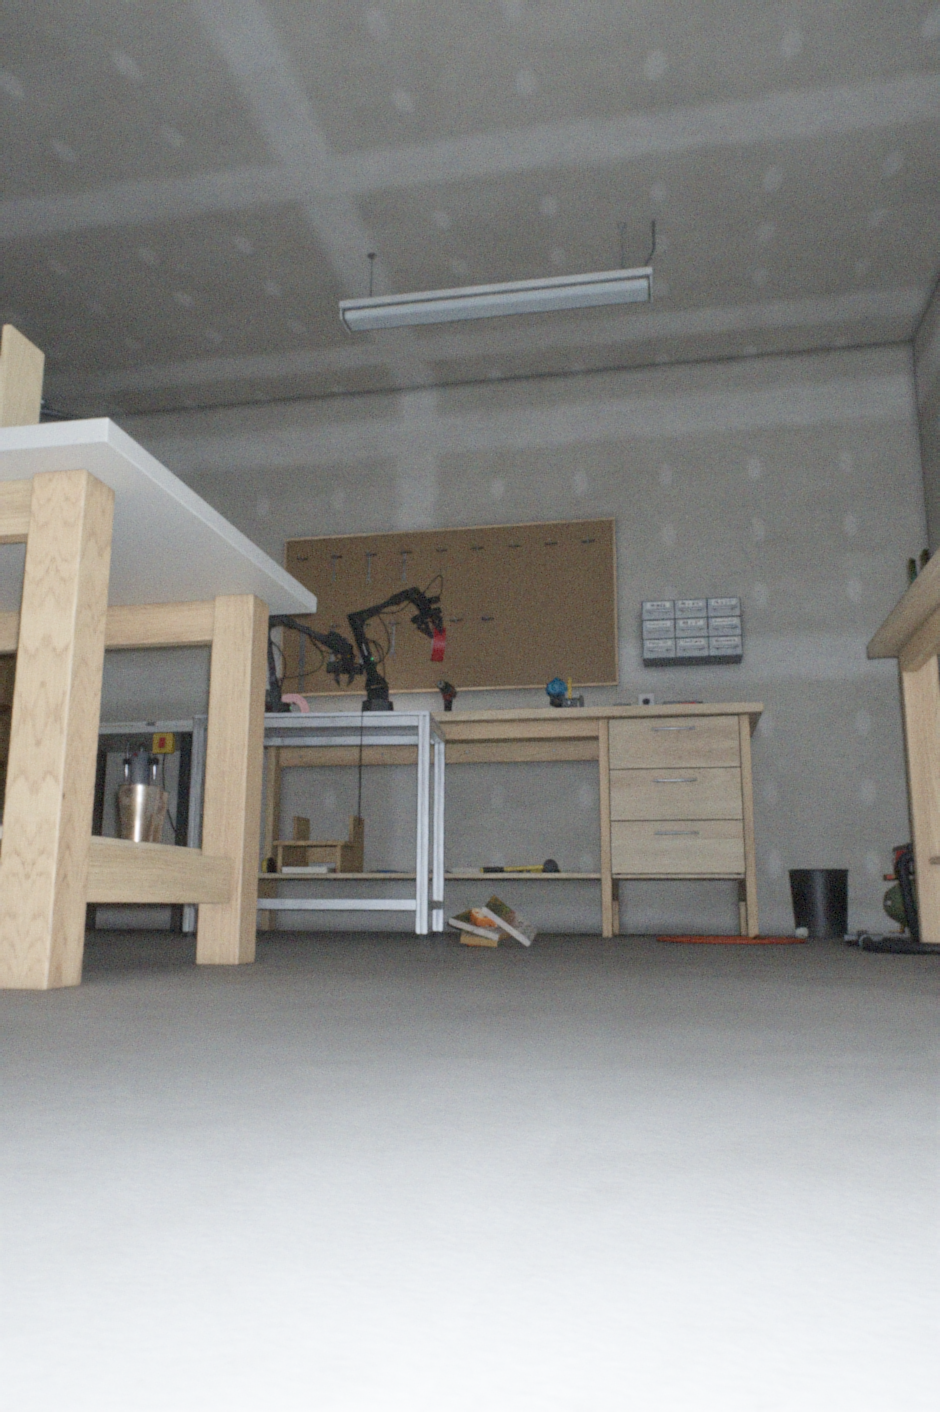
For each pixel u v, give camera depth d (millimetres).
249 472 5395
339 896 4893
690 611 4637
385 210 3946
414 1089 675
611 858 4091
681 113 3456
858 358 4877
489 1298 316
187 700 5228
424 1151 505
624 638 4852
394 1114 594
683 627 4588
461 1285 327
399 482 5219
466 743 4868
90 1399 250
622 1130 554
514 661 4907
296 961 2200
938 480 4455
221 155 3660
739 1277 335
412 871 4847
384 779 4954
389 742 4273
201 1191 432
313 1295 318
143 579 2115
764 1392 256
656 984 1599
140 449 1579
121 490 1661
